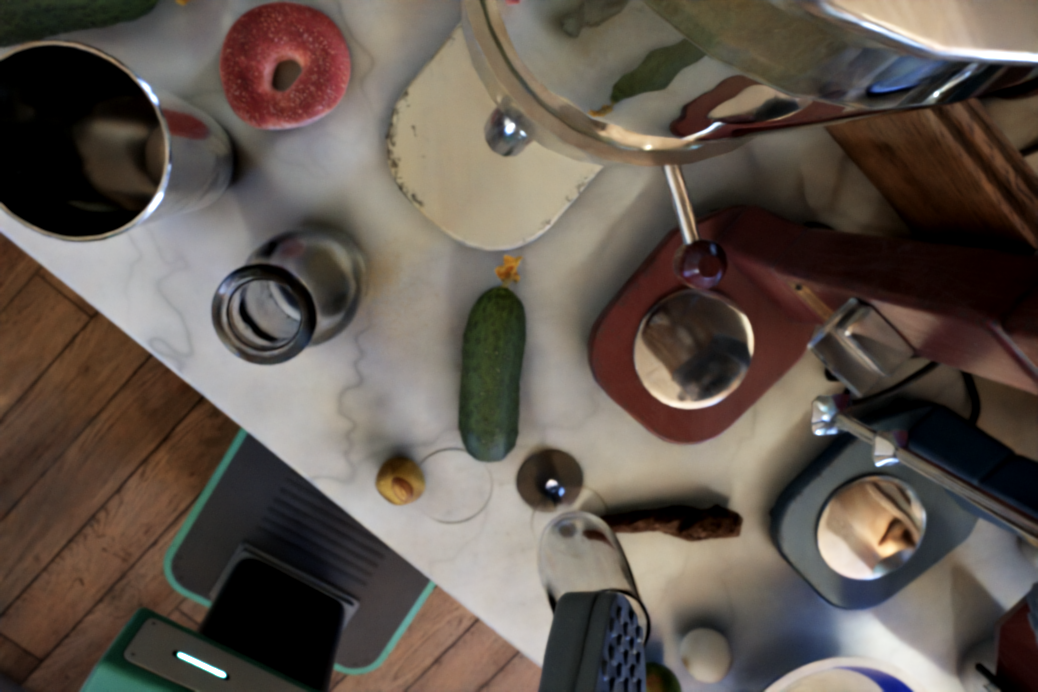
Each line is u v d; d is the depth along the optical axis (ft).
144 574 5.136
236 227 1.792
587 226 1.871
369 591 4.403
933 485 2.029
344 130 1.767
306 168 1.778
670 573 2.108
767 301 1.869
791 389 2.020
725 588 2.136
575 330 1.927
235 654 2.098
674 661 2.174
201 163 1.419
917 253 1.193
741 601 2.150
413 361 1.905
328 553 4.321
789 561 2.042
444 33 1.741
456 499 1.999
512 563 2.055
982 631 2.250
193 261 1.800
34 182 1.316
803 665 1.956
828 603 2.095
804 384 2.020
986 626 2.248
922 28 0.302
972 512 1.967
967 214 1.664
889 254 1.255
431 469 1.973
